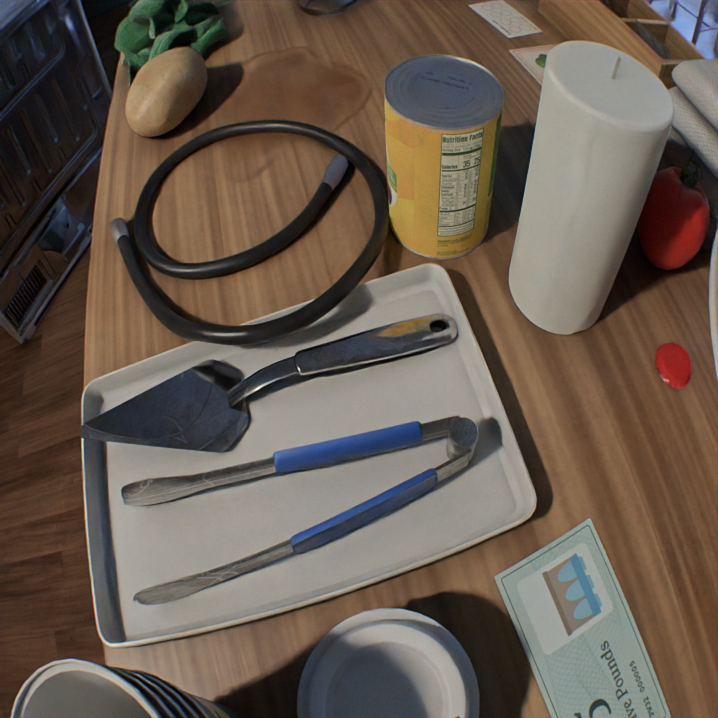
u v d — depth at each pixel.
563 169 0.235
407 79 0.298
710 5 2.612
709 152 0.300
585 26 0.459
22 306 1.444
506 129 0.424
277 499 0.286
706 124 0.305
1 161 1.172
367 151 0.417
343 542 0.273
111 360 0.340
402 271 0.334
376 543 0.272
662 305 0.332
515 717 0.224
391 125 0.296
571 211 0.249
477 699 0.199
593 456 0.287
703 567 0.246
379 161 0.410
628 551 0.258
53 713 0.135
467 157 0.290
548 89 0.221
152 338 0.346
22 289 1.420
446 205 0.319
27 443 1.340
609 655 0.232
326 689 0.197
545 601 0.251
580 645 0.237
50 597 1.121
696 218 0.290
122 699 0.165
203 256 0.376
